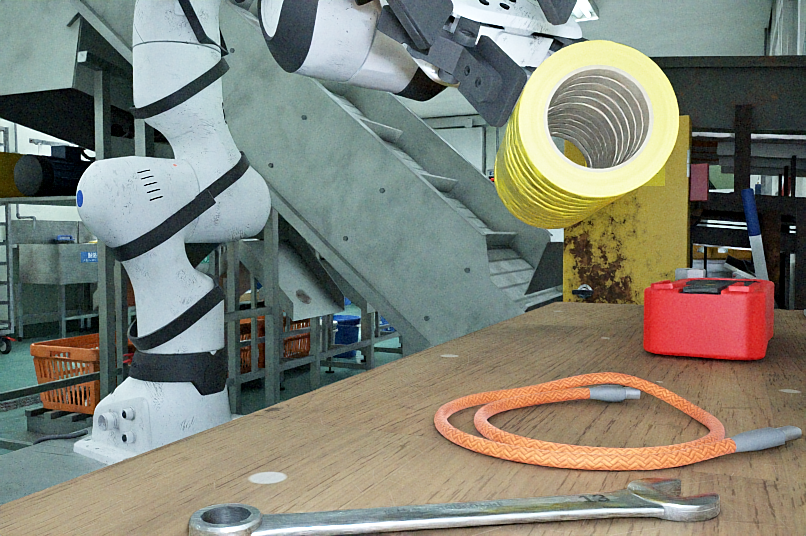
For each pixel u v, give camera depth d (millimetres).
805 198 1438
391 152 1846
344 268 1914
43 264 6231
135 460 312
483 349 617
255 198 1007
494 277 2008
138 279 940
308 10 564
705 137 1590
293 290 3177
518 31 436
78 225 7052
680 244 1415
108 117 2362
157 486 279
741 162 1516
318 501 263
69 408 3410
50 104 2858
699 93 1609
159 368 938
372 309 3646
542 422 375
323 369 5050
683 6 5430
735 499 265
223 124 977
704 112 1606
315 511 254
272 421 378
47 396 3457
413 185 1859
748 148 1524
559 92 370
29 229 6561
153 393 940
